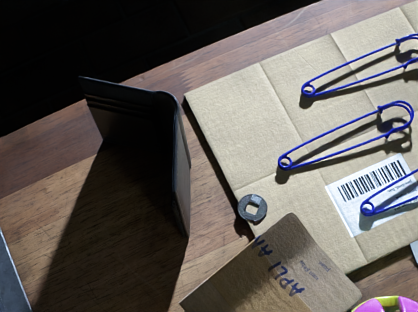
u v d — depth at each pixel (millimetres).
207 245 643
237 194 649
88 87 571
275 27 696
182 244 643
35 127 671
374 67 681
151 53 1762
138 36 1767
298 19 699
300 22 698
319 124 666
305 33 695
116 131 632
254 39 693
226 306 620
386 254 636
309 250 632
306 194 649
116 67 1753
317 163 657
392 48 686
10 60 1754
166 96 560
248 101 672
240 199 647
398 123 666
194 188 655
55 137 668
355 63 682
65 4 1794
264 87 675
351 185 651
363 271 637
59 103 1724
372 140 657
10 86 1736
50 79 1739
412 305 560
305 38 693
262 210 645
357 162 657
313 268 628
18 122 1713
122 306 629
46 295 632
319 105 671
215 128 665
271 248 623
